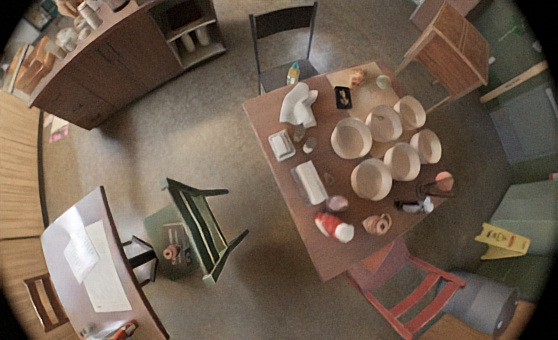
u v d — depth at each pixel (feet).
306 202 1.993
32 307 1.961
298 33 5.315
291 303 4.034
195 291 4.035
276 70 3.382
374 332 3.852
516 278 2.336
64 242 1.833
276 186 4.500
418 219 1.997
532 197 2.879
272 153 2.103
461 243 4.257
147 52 3.457
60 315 1.758
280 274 4.158
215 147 4.636
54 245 1.806
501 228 3.706
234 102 4.847
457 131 4.892
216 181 4.497
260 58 5.104
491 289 2.302
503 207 4.010
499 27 2.791
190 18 3.629
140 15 2.513
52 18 6.051
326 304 4.030
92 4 2.094
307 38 5.282
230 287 4.081
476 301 2.484
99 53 2.546
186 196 2.228
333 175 2.073
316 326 3.921
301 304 4.031
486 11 2.908
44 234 1.820
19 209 2.870
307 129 2.156
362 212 2.008
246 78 4.977
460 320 2.823
